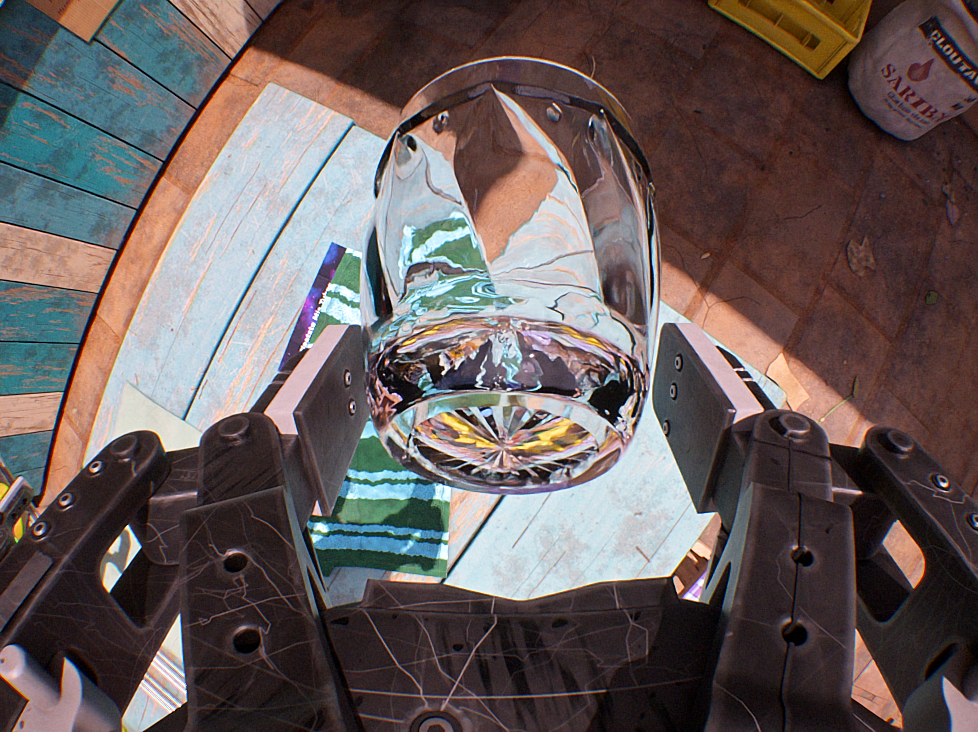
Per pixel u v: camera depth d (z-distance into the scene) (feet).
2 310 2.780
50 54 1.977
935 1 1.736
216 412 1.415
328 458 0.272
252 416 0.226
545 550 1.330
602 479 1.314
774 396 1.266
